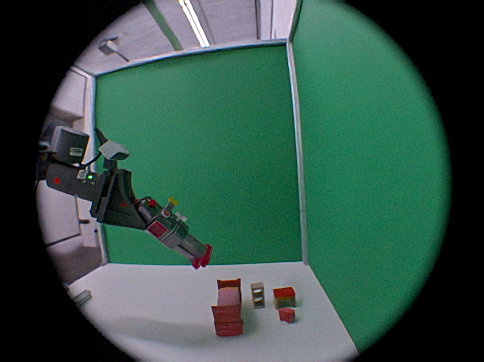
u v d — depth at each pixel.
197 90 0.777
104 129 0.814
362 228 0.337
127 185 0.364
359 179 0.340
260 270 0.737
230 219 0.795
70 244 3.276
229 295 0.465
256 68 0.757
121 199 0.322
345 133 0.380
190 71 0.775
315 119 0.559
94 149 0.814
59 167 0.282
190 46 4.355
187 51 0.756
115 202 0.318
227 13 3.391
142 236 0.825
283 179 0.772
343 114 0.379
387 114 0.243
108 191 0.320
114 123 0.809
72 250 2.948
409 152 0.210
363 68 0.283
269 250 0.790
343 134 0.390
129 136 0.807
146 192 0.813
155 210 0.348
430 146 0.173
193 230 0.808
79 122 2.007
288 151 0.766
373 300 0.291
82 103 1.950
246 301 0.549
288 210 0.777
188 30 3.774
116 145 0.308
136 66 0.790
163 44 4.132
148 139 0.801
